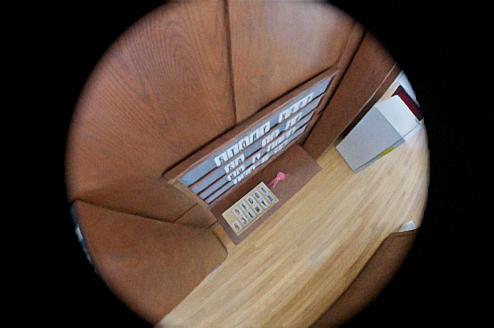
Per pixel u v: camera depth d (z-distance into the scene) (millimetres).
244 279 1591
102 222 338
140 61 224
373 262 1490
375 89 753
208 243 1192
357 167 1964
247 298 1519
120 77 220
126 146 323
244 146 634
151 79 259
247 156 757
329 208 1882
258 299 1516
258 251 1701
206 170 587
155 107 305
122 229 398
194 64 292
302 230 1786
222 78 363
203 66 308
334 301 1486
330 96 1031
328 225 1805
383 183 2004
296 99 605
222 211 1086
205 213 1150
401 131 1307
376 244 1706
